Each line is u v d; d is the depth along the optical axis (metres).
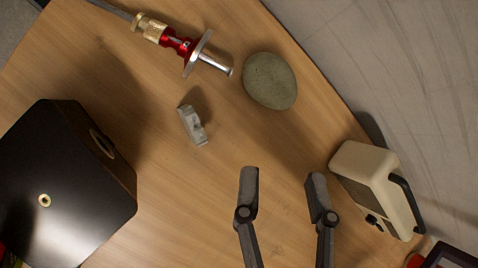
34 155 0.137
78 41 0.210
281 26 0.311
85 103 0.229
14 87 0.187
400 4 0.184
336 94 0.377
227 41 0.284
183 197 0.303
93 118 0.236
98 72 0.228
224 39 0.282
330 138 0.390
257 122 0.326
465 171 0.319
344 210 0.445
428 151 0.358
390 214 0.344
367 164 0.327
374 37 0.245
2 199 0.127
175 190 0.296
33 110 0.132
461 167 0.320
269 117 0.333
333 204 0.427
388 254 0.577
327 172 0.403
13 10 0.567
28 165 0.135
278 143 0.348
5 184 0.128
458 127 0.261
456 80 0.208
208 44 0.275
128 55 0.239
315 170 0.390
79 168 0.155
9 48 0.600
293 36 0.347
